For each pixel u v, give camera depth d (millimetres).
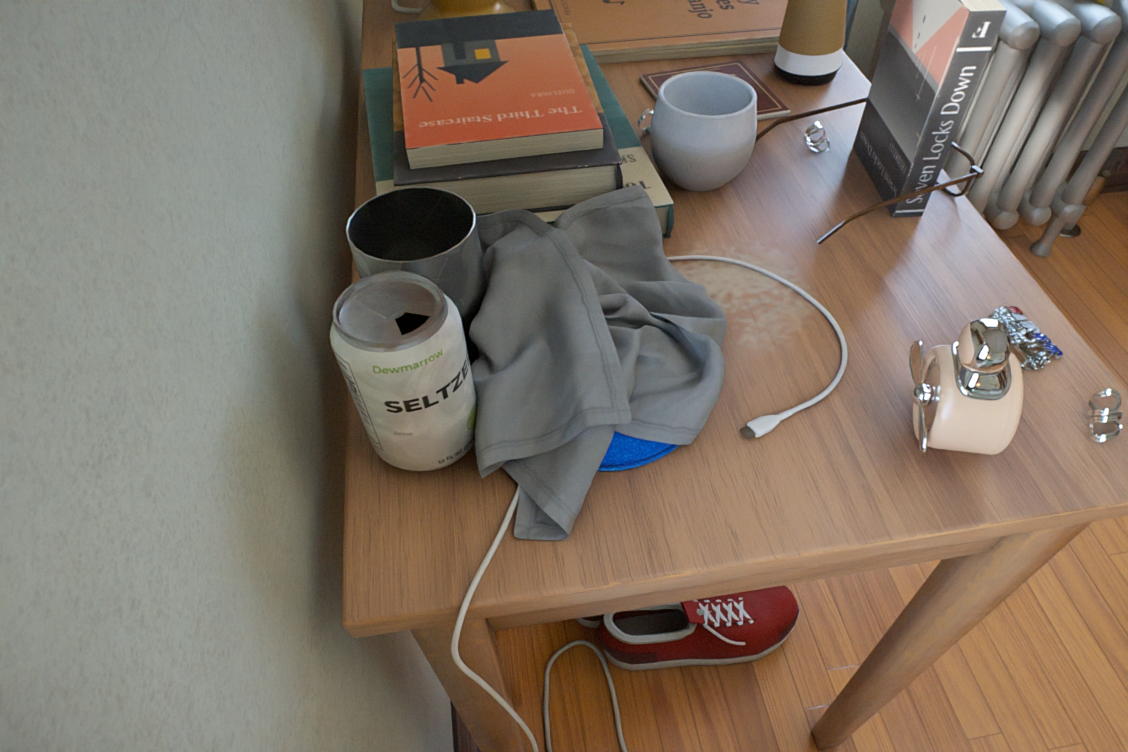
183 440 304
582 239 579
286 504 425
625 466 465
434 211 497
